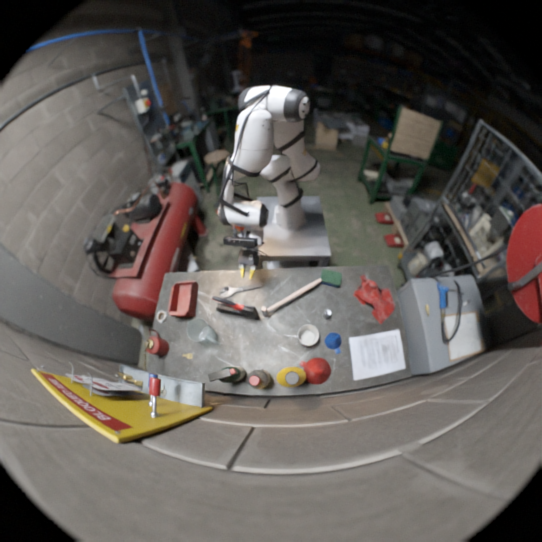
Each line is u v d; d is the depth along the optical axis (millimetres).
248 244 631
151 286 1197
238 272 904
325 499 73
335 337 658
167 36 1023
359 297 792
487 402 113
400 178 2163
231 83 4387
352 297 800
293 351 710
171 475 92
